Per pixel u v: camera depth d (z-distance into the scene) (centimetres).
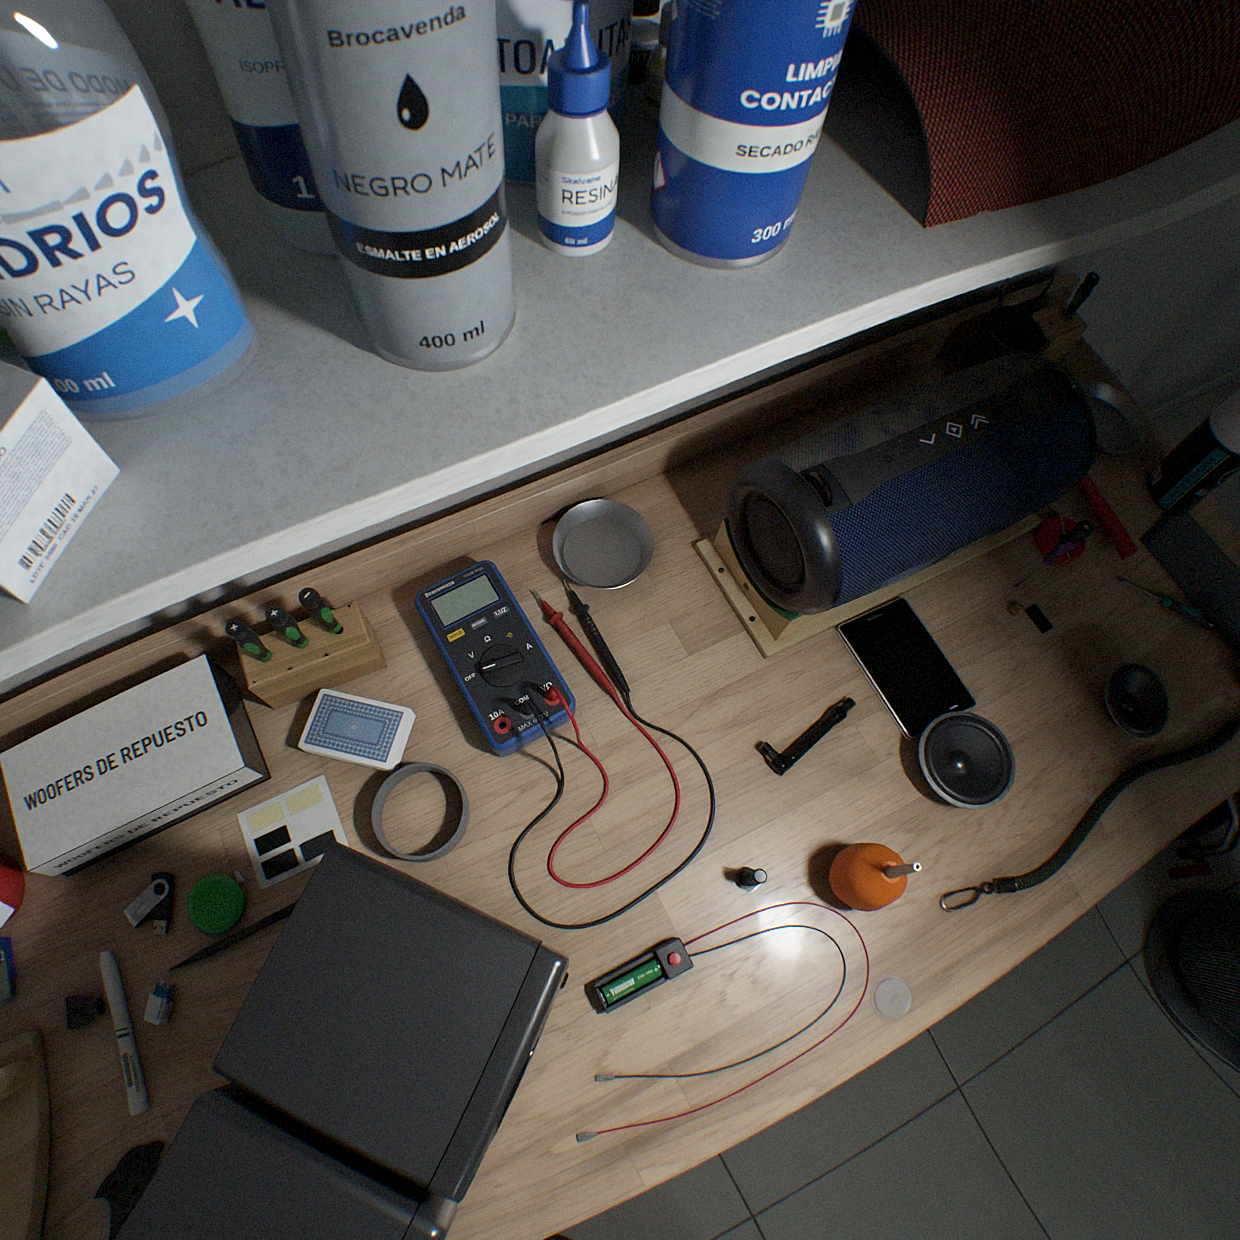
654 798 67.6
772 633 72.6
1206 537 79.9
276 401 29.6
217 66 25.0
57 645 26.4
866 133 37.4
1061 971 137.4
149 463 28.3
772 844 66.2
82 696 66.9
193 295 25.7
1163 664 73.6
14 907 61.2
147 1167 54.0
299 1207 36.5
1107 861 65.5
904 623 74.1
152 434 28.9
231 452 28.6
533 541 78.2
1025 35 31.8
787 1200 121.5
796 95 25.4
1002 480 62.2
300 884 64.2
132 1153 54.5
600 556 76.6
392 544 71.0
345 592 72.9
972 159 32.5
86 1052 57.5
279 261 32.7
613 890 64.4
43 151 18.6
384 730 67.7
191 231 24.4
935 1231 119.7
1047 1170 123.7
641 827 66.6
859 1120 127.2
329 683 70.1
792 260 33.2
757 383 82.6
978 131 31.9
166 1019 58.8
